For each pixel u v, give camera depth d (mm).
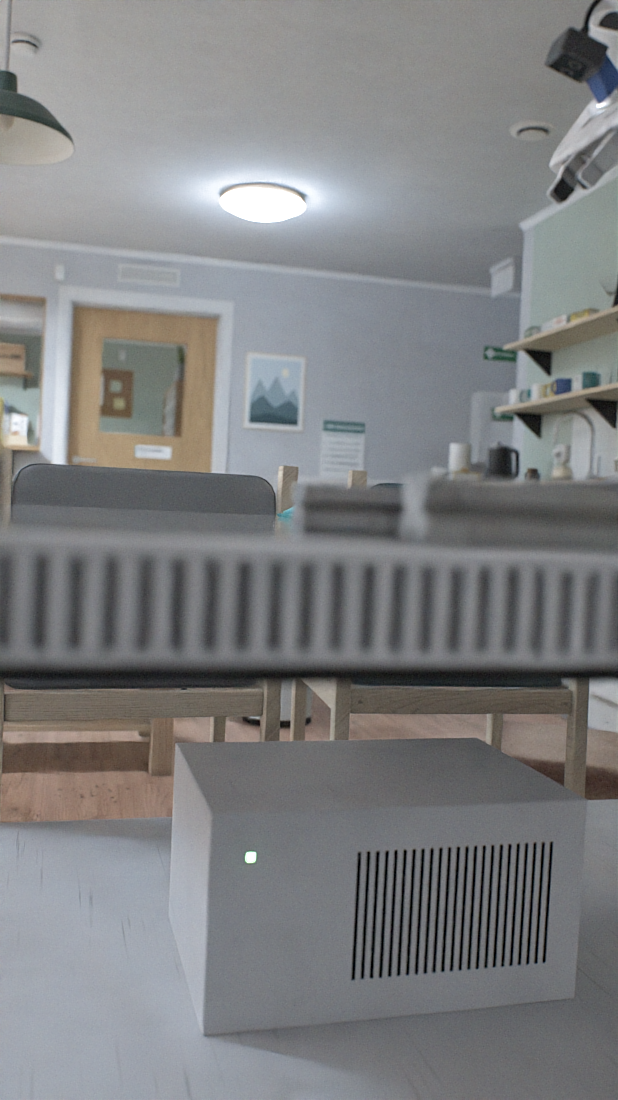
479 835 1019
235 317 6465
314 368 6613
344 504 650
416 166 4502
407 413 6791
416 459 6824
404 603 383
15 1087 851
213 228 5673
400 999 1005
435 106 3825
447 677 432
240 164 4584
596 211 4581
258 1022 966
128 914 1228
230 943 954
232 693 1826
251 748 1208
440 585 386
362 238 5740
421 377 6803
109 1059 903
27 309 6301
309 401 6616
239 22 3224
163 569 357
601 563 404
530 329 4845
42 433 6201
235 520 889
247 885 956
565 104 3743
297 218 5403
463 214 5188
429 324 6798
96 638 352
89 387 6339
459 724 3520
